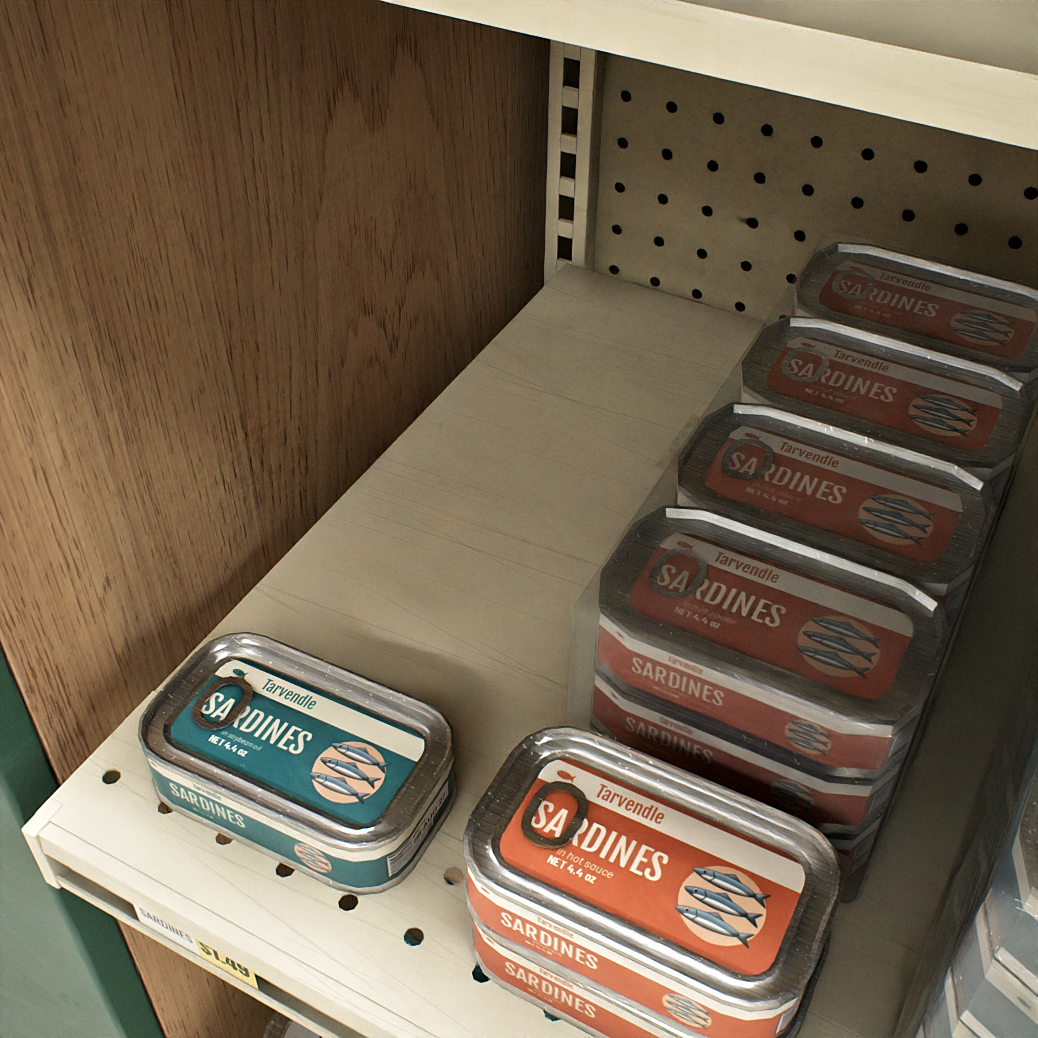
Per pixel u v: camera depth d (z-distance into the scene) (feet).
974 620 1.685
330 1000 1.299
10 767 1.551
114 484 1.545
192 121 1.450
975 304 1.720
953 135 1.877
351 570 1.746
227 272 1.603
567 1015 1.273
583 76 2.072
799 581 1.336
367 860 1.340
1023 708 1.209
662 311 2.212
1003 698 1.589
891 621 1.296
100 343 1.438
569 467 1.907
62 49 1.247
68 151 1.298
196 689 1.480
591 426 1.978
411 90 1.845
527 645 1.648
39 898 1.776
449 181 2.040
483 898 1.208
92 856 1.418
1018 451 1.940
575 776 1.278
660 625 1.290
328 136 1.699
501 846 1.218
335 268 1.825
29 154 1.254
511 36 2.061
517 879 1.191
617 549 1.346
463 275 2.200
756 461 1.478
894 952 1.338
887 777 1.288
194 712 1.450
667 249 2.251
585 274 2.298
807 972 1.114
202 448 1.684
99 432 1.488
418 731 1.439
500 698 1.584
